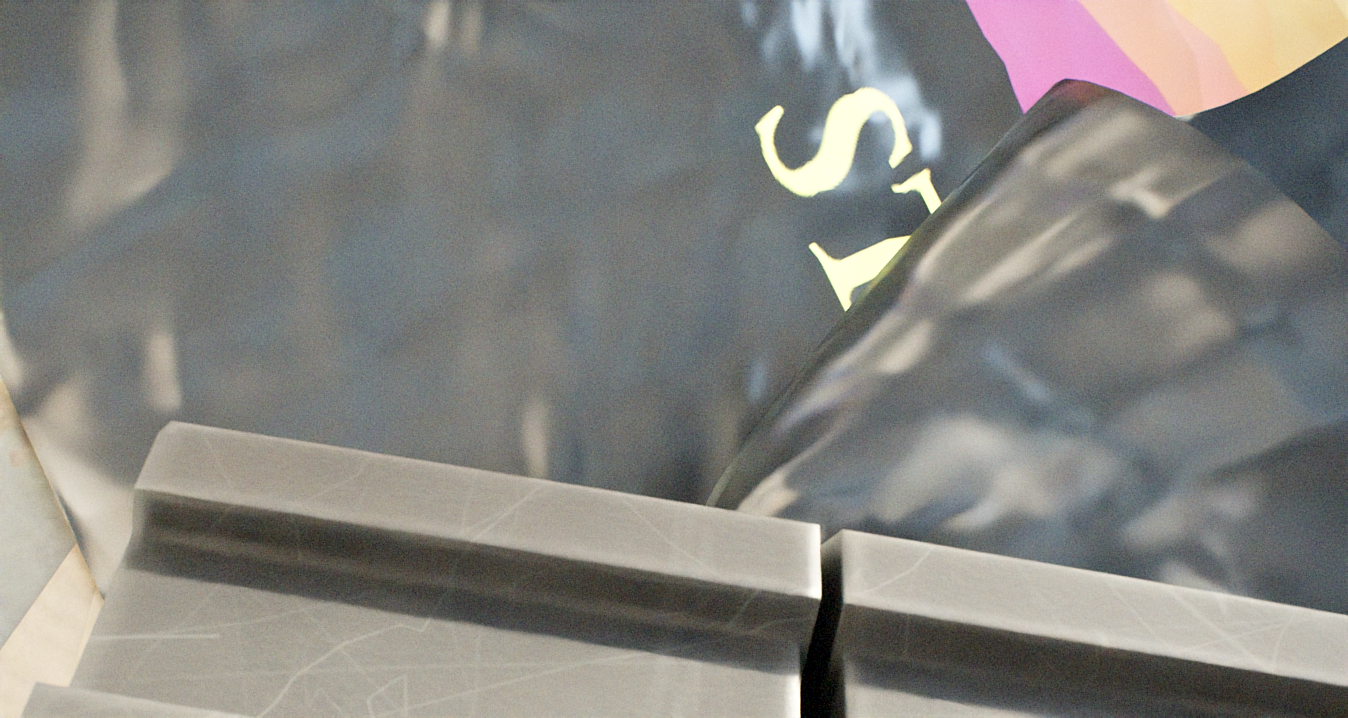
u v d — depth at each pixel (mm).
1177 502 172
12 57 264
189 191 263
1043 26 278
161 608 83
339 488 87
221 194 263
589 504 88
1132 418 171
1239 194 172
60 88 264
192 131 264
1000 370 171
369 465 88
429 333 263
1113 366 171
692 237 269
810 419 172
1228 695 86
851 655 86
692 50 272
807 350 269
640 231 268
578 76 270
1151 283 172
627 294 267
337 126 266
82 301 260
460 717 80
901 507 170
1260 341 171
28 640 257
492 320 264
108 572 255
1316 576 176
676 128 270
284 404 260
